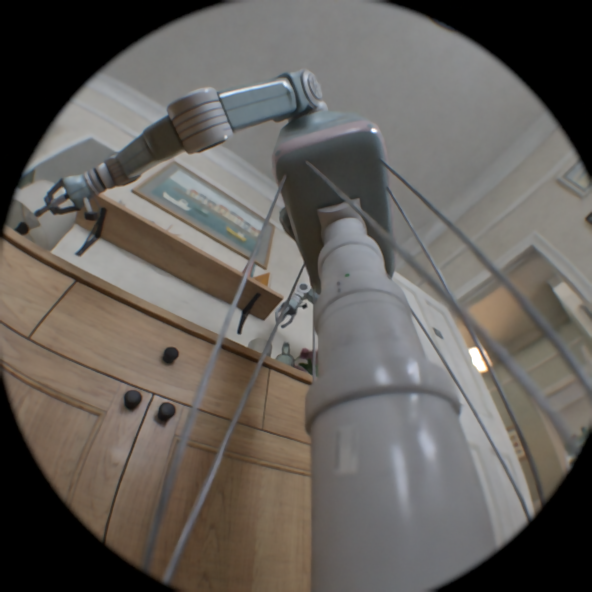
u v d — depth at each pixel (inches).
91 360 18.38
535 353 146.95
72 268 20.73
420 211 106.21
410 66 73.65
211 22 65.25
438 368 10.42
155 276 47.14
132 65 71.42
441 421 8.78
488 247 84.89
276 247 80.70
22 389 14.35
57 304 18.88
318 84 23.81
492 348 5.85
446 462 7.66
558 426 4.26
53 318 18.11
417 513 6.58
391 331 12.09
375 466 7.78
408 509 6.70
